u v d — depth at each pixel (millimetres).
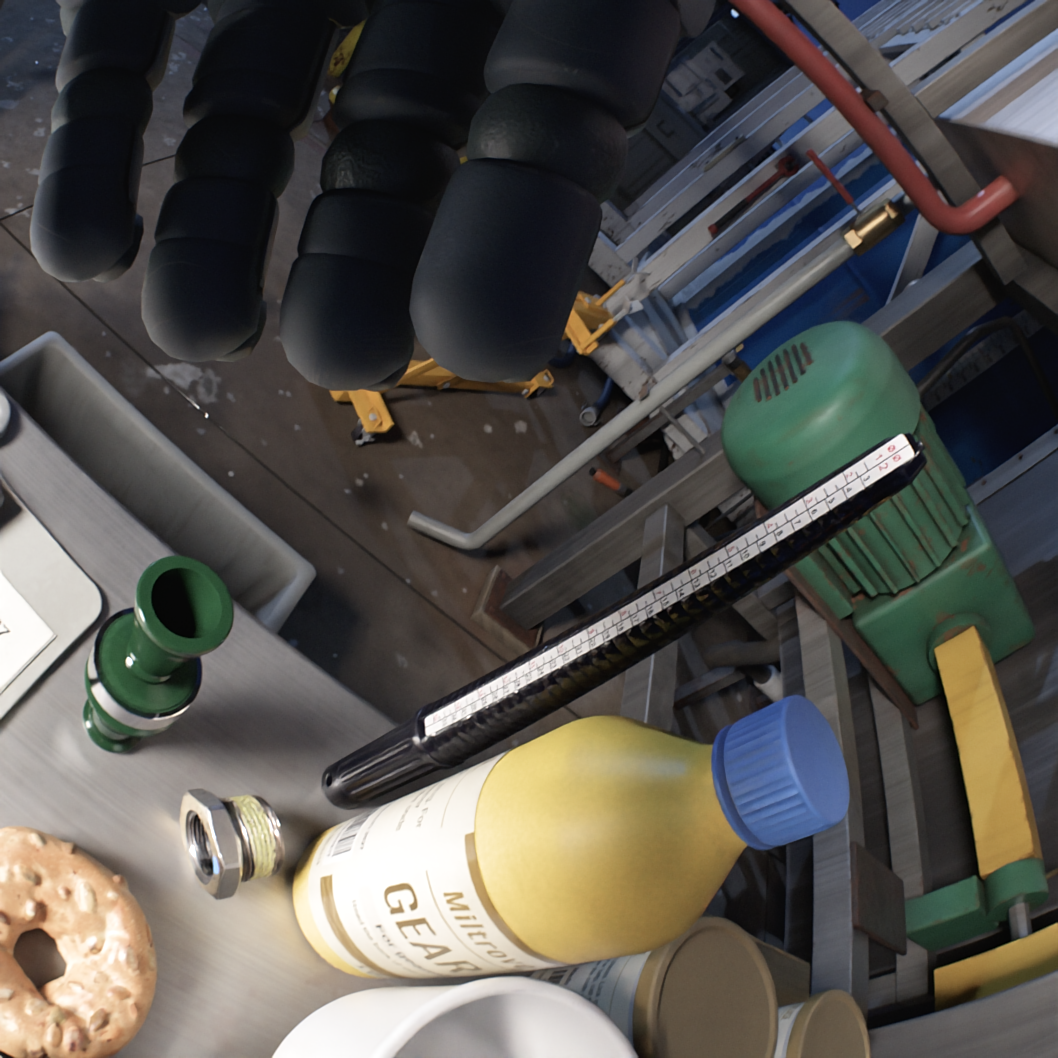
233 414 1518
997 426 2388
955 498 860
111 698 178
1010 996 315
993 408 2363
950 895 631
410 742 243
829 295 2691
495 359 53
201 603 181
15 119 1373
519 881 159
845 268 2637
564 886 151
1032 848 591
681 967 244
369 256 57
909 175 781
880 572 900
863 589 987
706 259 3209
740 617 2823
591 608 2103
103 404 926
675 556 1331
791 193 2884
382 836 210
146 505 1011
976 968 502
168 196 57
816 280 1106
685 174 3642
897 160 773
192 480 977
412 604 1613
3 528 228
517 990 177
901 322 1085
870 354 784
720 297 3167
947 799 909
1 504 226
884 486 143
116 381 1313
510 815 167
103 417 937
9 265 1203
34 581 230
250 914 228
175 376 1444
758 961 275
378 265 58
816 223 2798
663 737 174
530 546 2055
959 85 702
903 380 798
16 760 193
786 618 1571
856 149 2783
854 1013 306
